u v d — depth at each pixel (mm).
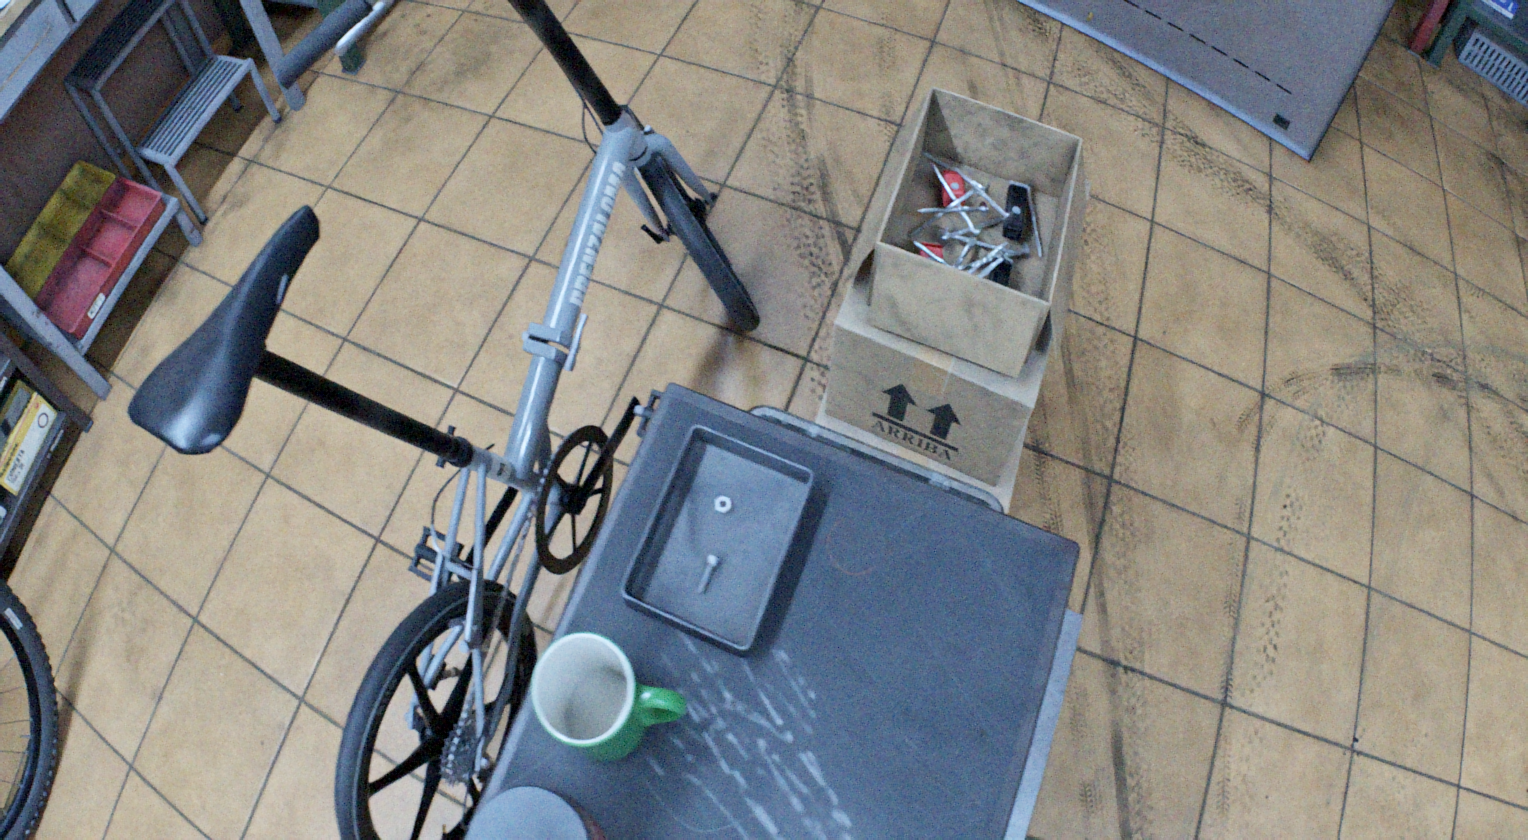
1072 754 1467
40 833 1323
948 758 689
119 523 1650
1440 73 2366
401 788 1438
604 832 663
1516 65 2256
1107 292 1899
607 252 1944
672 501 785
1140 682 1520
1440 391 1792
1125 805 1422
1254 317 1876
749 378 1802
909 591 752
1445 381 1805
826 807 673
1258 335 1854
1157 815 1410
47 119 1751
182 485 1694
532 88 2189
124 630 1541
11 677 1470
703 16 2304
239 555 1626
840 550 768
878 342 1201
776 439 815
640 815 670
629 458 1725
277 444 1739
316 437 1746
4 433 1535
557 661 654
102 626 1542
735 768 687
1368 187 2084
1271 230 1997
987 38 2272
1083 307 1880
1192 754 1455
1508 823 1321
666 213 1460
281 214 2027
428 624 1129
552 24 1077
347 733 1025
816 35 2265
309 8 2419
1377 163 2131
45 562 1600
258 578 1605
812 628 738
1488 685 1463
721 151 2075
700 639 730
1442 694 1466
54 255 1795
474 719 1246
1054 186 1293
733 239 1957
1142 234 1975
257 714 1483
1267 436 1740
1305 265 1950
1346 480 1691
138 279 1955
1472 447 1723
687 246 1473
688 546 767
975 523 778
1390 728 1445
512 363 1821
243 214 2034
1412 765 1407
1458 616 1539
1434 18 2242
